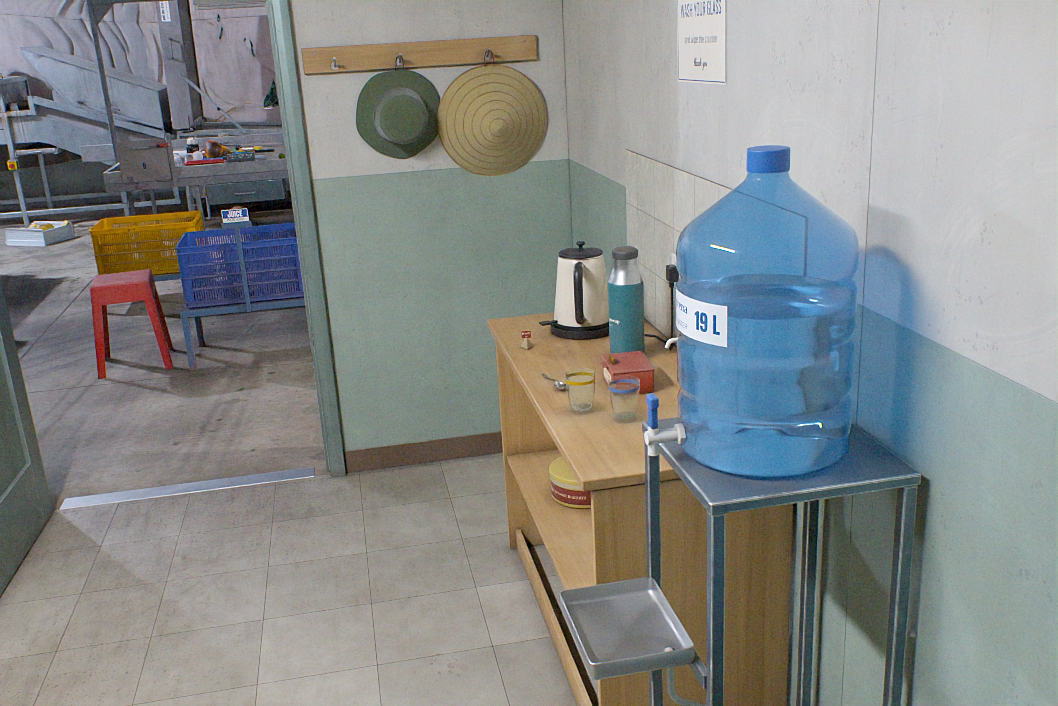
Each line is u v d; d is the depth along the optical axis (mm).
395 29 3290
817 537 1848
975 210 1314
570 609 1731
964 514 1416
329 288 3505
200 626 2799
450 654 2612
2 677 2622
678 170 2406
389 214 3468
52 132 8778
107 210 9929
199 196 6525
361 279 3518
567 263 2640
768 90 1885
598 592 1752
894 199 1502
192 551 3212
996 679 1385
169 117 9326
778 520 1967
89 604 2941
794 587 2027
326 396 3593
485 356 3694
